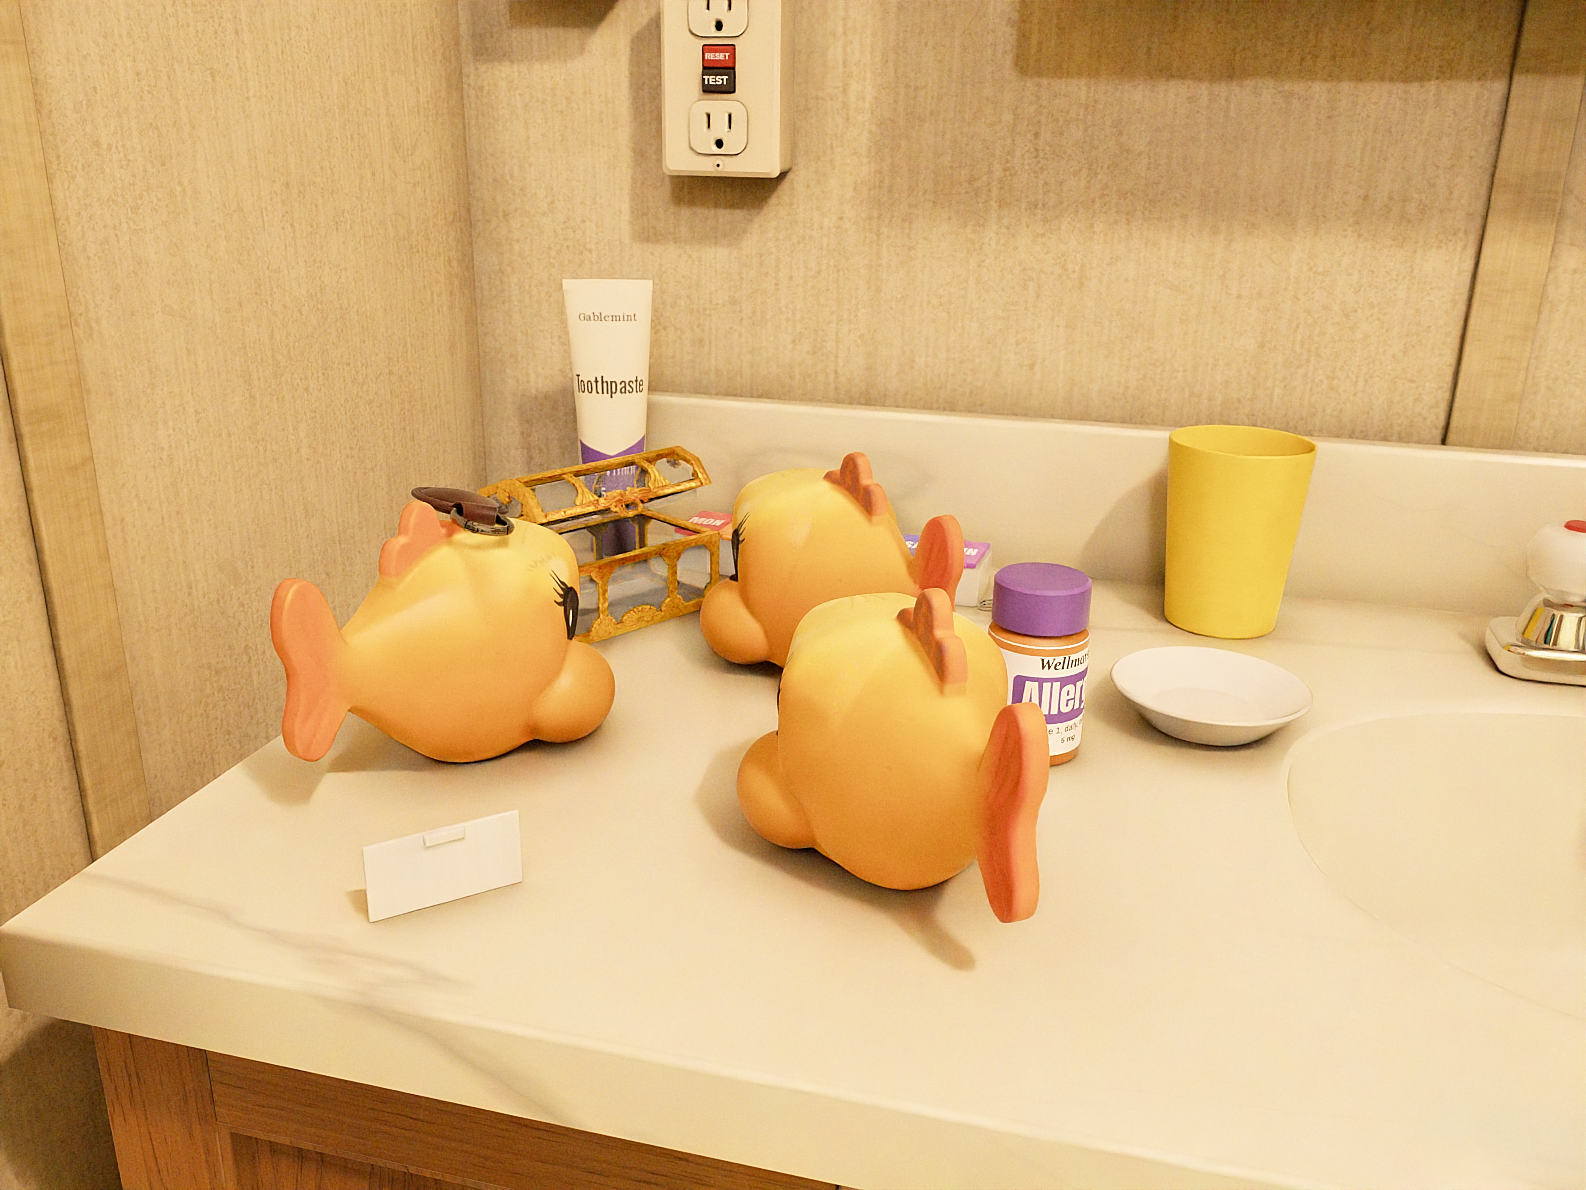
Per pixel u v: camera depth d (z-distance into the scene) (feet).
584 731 1.841
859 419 2.647
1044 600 1.766
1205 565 2.283
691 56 2.476
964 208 2.562
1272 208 2.422
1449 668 2.209
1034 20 2.425
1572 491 2.351
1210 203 2.446
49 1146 1.930
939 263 2.607
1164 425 2.593
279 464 2.285
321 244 2.336
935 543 1.871
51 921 1.464
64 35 1.754
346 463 2.478
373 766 1.821
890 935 1.463
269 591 2.294
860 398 2.734
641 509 2.263
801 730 1.472
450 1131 1.473
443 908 1.499
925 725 1.386
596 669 1.837
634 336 2.594
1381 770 2.071
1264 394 2.527
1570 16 2.196
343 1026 1.364
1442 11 2.257
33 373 1.736
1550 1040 1.311
